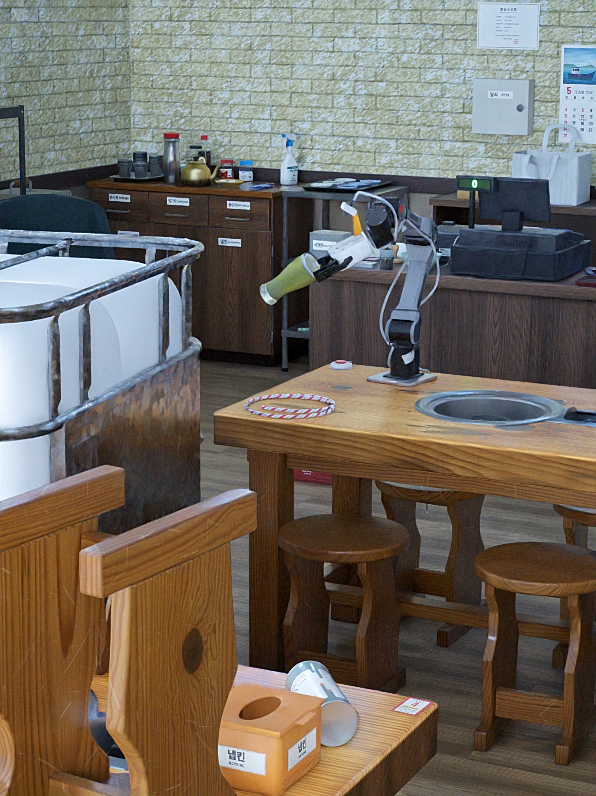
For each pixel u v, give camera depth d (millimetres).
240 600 5236
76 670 2198
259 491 4509
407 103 8417
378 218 4533
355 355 6706
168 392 3850
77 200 7201
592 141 8056
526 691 4208
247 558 5628
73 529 2158
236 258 8430
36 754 2149
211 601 2076
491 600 4163
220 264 8474
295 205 8528
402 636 4950
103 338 3592
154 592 1974
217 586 2083
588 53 7984
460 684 4605
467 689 4572
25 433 3250
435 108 8361
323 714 2461
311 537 4372
